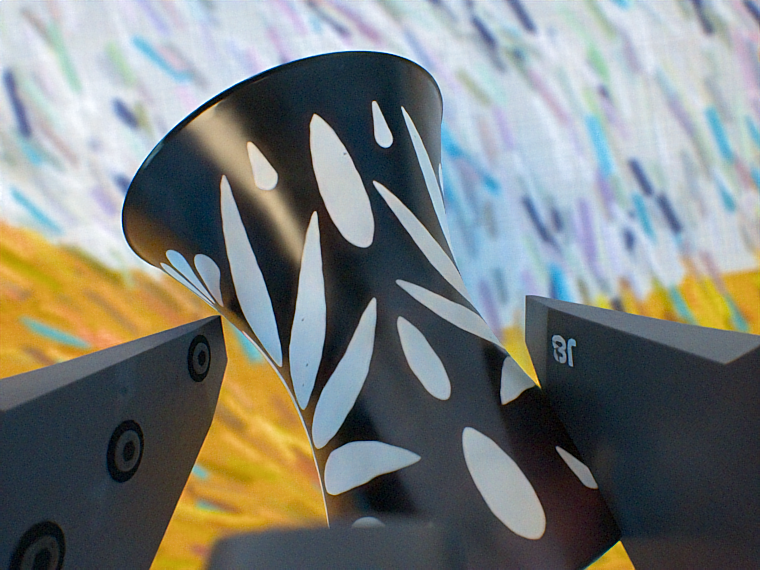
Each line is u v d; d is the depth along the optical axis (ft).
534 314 0.348
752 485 0.178
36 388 0.210
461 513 0.268
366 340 0.315
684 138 0.740
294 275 0.322
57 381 0.219
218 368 0.354
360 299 0.319
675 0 0.732
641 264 0.745
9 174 0.706
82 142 0.708
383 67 0.337
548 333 0.321
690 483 0.209
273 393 0.731
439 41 0.721
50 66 0.702
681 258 0.747
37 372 0.236
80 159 0.709
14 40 0.699
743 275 0.751
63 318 0.716
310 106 0.312
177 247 0.346
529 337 0.364
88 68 0.704
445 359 0.312
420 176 0.355
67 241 0.712
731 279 0.751
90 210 0.712
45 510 0.200
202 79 0.711
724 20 0.736
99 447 0.231
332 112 0.317
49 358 0.717
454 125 0.727
